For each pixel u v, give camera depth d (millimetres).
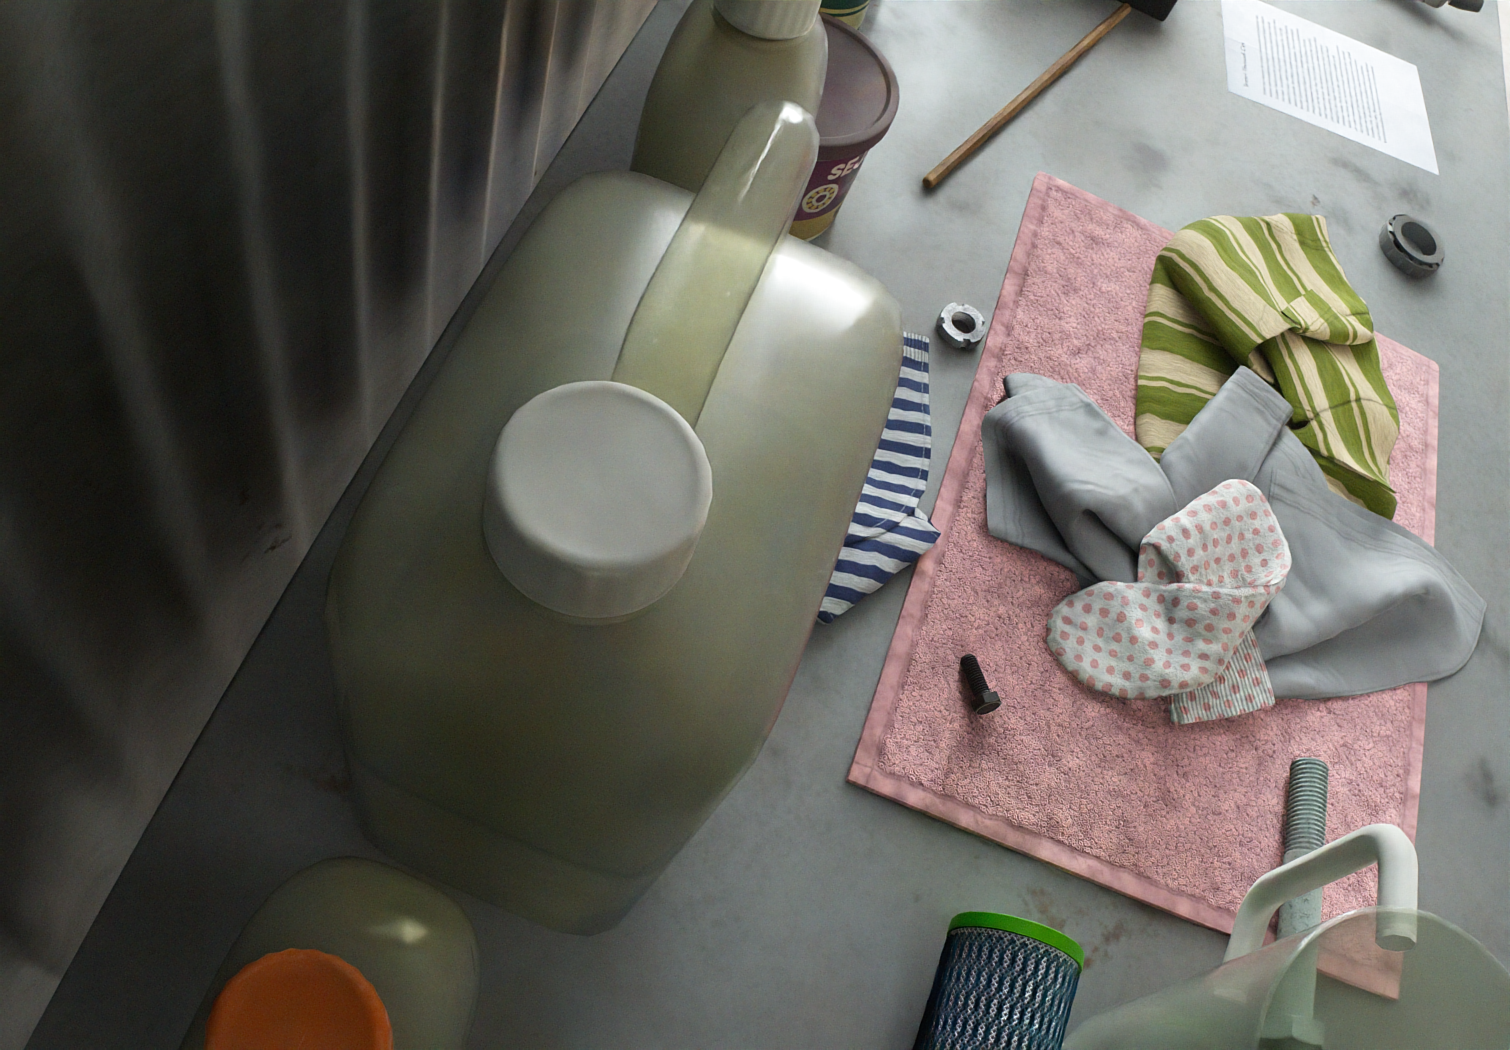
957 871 545
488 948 487
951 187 744
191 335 443
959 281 709
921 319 689
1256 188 812
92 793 512
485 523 275
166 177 375
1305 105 872
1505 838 615
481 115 653
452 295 770
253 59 400
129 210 369
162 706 573
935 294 700
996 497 637
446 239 713
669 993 494
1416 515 700
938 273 708
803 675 573
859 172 733
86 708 468
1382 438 710
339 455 674
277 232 486
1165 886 557
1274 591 600
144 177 367
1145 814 573
